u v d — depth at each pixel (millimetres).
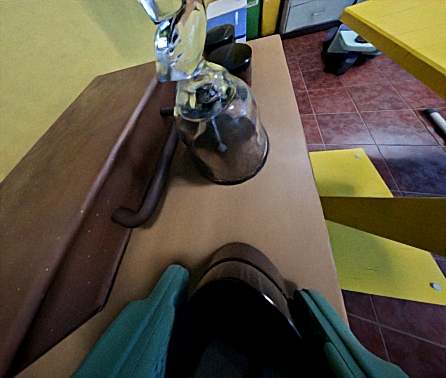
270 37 176
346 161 658
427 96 697
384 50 101
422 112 669
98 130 103
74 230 65
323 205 530
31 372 75
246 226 80
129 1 369
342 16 135
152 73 125
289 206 78
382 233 298
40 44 209
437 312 394
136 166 99
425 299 405
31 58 200
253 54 169
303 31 1287
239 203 87
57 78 229
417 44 86
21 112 191
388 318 416
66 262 63
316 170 680
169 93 139
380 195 558
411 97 720
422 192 531
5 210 89
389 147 641
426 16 95
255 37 1546
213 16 822
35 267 58
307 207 75
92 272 73
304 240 69
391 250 476
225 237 80
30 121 200
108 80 156
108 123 103
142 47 417
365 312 435
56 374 72
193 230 88
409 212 242
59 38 231
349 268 486
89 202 71
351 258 497
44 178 93
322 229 69
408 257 456
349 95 841
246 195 88
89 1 275
